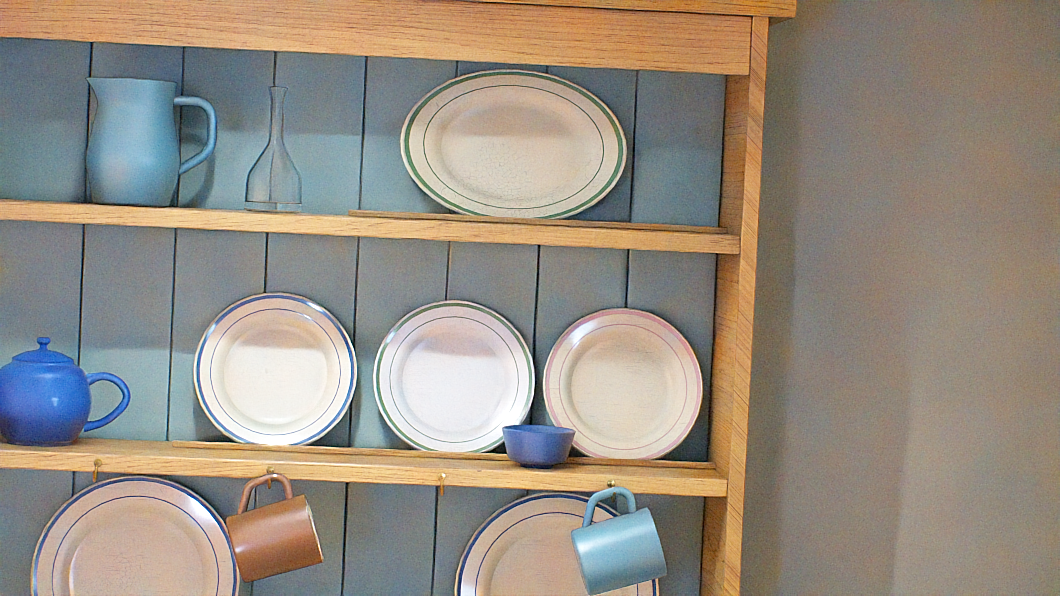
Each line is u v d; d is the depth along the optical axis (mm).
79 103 3309
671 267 3368
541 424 3366
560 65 3163
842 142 3414
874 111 3415
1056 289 3441
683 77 3359
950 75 3420
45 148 3308
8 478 3323
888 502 3438
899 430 3435
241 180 3327
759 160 3182
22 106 3304
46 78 3305
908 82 3416
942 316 3433
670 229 3289
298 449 3269
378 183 3339
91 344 3323
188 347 3331
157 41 3128
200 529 3321
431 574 3365
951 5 3416
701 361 3376
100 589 3314
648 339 3359
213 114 3232
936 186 3425
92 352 3323
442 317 3339
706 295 3373
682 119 3361
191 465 3155
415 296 3348
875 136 3416
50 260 3315
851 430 3431
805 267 3418
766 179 3409
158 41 3128
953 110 3422
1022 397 3444
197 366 3296
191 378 3333
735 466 3196
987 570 3451
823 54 3407
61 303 3318
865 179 3418
